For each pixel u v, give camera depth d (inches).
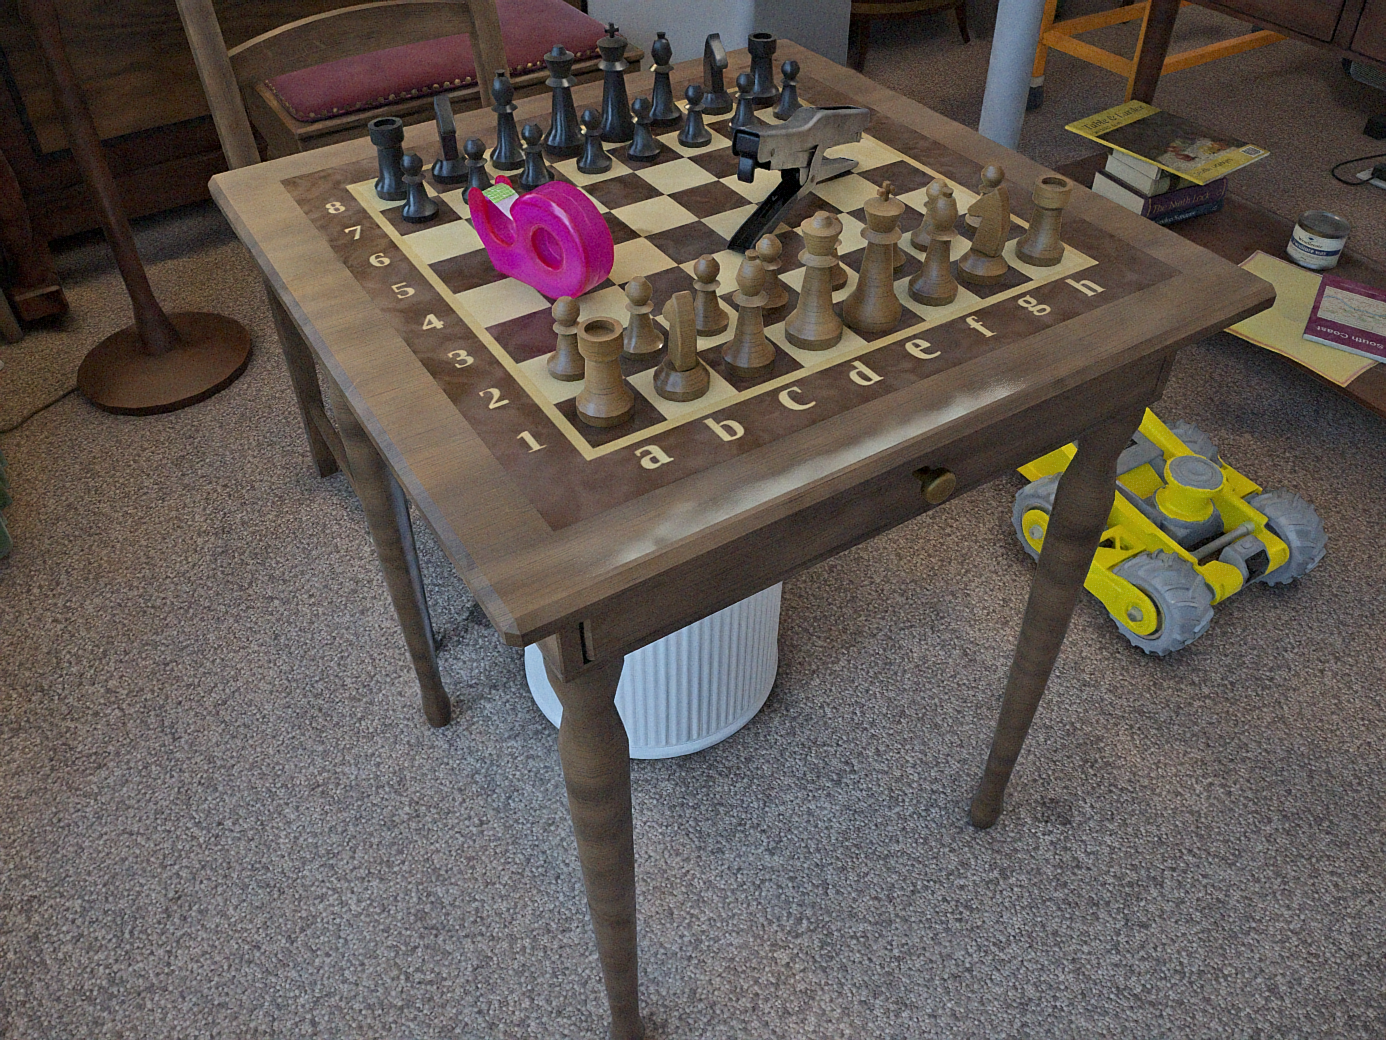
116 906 45.96
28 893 46.34
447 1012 42.74
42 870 47.18
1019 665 41.38
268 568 61.26
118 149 85.35
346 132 61.13
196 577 60.74
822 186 34.19
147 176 86.67
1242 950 44.32
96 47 80.28
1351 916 45.30
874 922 45.54
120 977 43.62
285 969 43.99
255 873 47.22
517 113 38.69
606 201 33.48
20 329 79.21
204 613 58.70
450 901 46.31
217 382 73.33
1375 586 59.78
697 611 26.03
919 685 54.93
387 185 33.43
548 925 45.51
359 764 51.50
